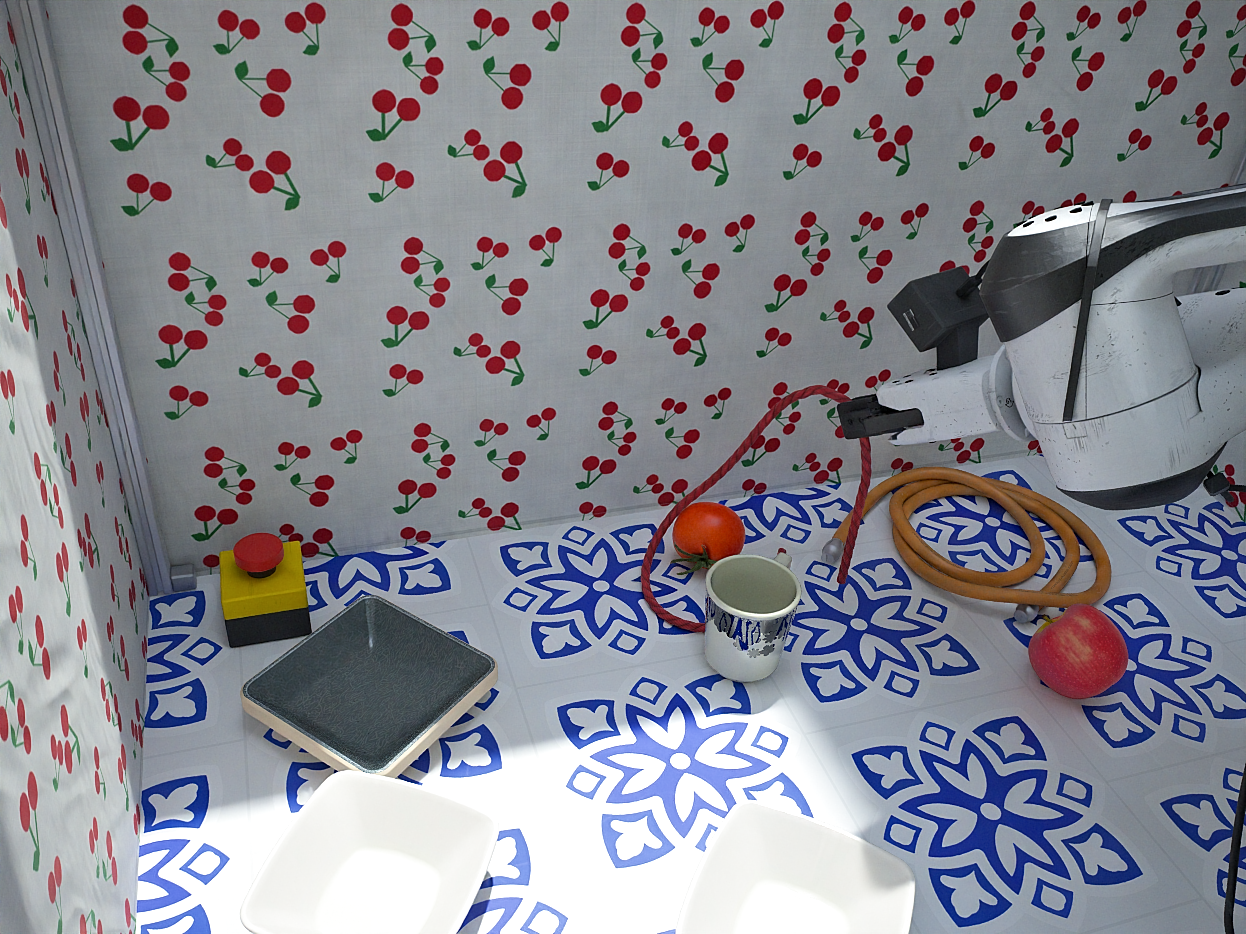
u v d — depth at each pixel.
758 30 0.881
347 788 0.778
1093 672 0.906
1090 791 0.869
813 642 0.989
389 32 0.796
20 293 0.632
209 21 0.756
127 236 0.820
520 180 0.890
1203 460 0.630
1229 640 1.027
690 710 0.912
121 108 0.770
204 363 0.894
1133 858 0.819
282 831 0.791
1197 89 1.049
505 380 0.992
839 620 1.015
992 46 0.955
